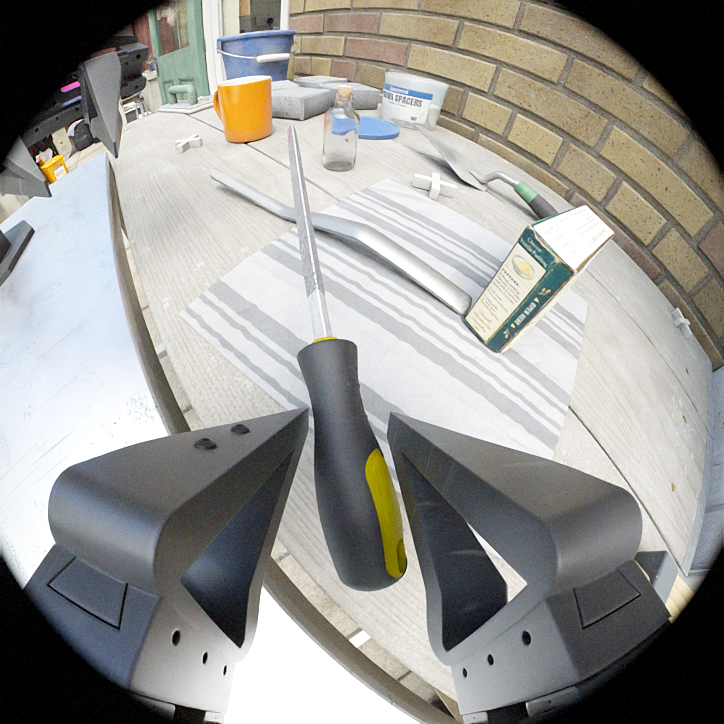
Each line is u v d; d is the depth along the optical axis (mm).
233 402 150
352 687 73
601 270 272
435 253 226
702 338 263
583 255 114
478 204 287
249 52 394
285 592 111
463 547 56
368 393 160
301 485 134
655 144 191
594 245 123
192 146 314
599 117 238
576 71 209
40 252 174
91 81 51
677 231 238
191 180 262
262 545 53
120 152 331
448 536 59
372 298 194
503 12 200
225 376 156
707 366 236
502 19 213
